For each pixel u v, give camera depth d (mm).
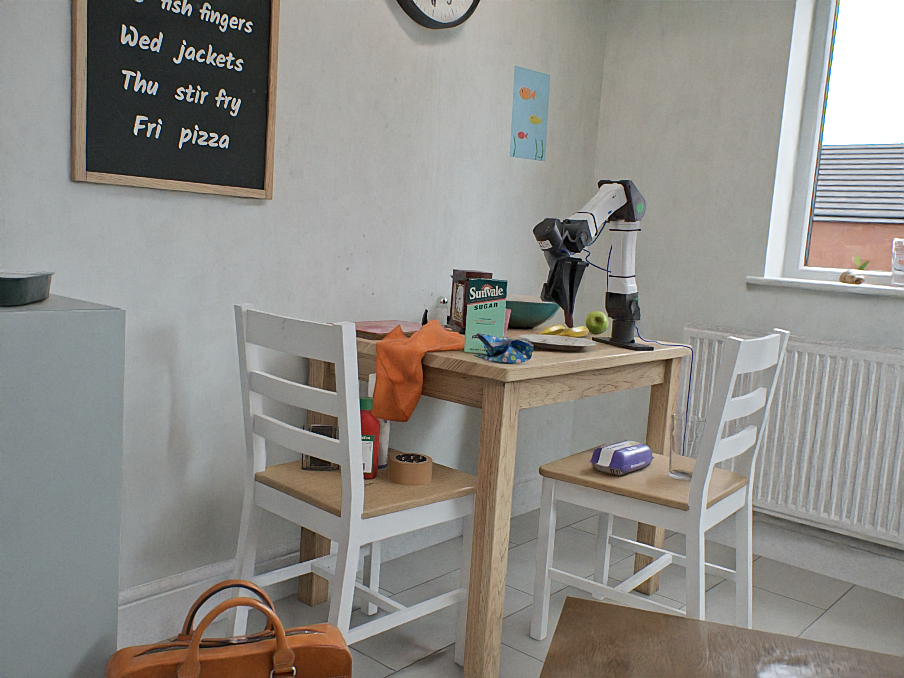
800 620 2438
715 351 2931
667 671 1185
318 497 1796
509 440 1877
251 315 1855
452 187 2682
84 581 1461
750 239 2915
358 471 1703
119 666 1415
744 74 2903
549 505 2150
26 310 1348
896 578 2657
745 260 2930
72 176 1764
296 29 2154
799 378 2758
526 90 2905
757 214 2896
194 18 1920
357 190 2380
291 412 2303
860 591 2684
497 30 2749
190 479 2088
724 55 2945
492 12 2719
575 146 3177
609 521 2444
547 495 2152
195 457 2091
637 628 1311
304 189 2238
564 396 2064
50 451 1386
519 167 2933
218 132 2003
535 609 2193
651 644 1262
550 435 3306
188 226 1994
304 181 2235
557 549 2858
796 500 2780
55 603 1427
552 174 3088
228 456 2165
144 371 1957
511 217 2935
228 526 2193
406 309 2594
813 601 2579
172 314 1992
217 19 1964
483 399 1878
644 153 3157
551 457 3332
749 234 2917
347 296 2403
